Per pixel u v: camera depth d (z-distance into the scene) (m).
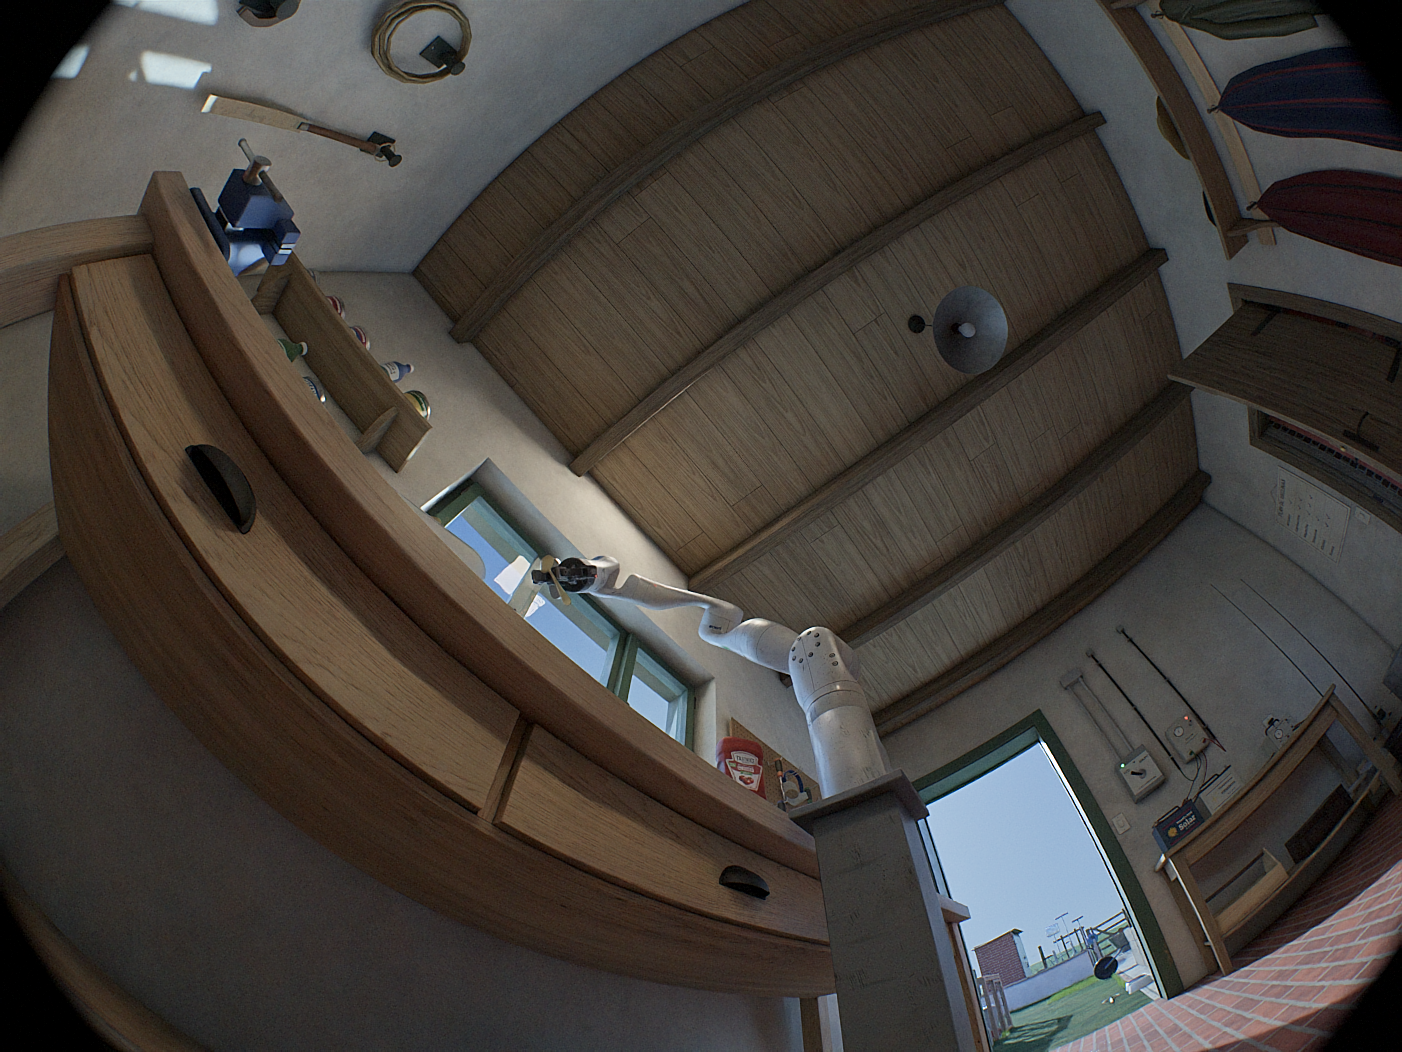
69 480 0.143
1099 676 2.275
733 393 2.096
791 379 2.064
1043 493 2.303
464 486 1.581
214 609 0.202
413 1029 0.321
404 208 1.279
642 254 1.800
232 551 0.225
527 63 0.971
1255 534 1.745
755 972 0.594
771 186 1.656
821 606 2.641
